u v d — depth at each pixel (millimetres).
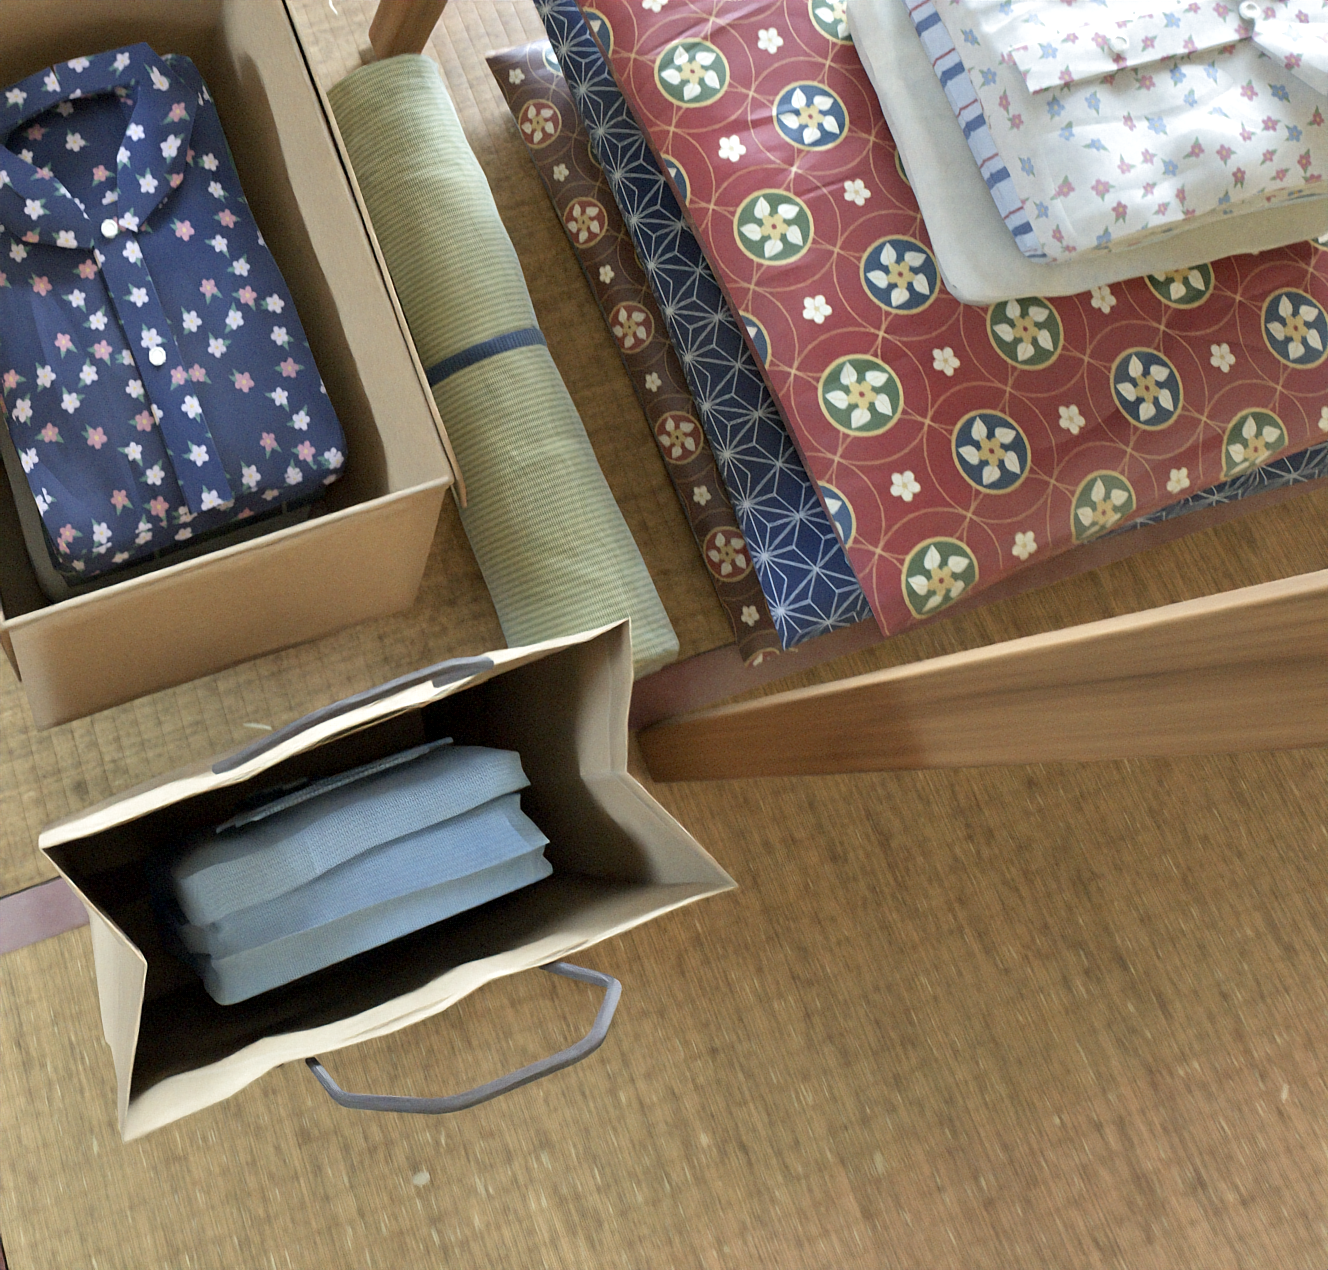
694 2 739
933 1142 722
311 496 701
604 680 505
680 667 797
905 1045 736
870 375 673
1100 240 604
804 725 604
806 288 691
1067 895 759
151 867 702
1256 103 617
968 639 801
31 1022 741
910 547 657
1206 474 667
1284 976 746
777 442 728
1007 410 663
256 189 798
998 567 655
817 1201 714
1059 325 674
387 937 495
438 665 407
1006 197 648
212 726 788
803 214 700
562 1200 715
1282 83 618
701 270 761
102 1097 730
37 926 755
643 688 793
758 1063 734
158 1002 720
